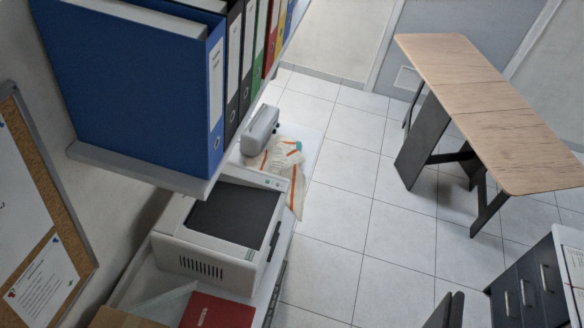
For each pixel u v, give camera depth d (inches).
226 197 53.09
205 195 31.08
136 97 27.16
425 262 99.18
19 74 25.31
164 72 24.90
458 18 116.19
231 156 66.82
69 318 40.34
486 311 92.82
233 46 27.66
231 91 30.46
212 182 32.00
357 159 119.24
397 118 134.37
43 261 32.52
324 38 131.82
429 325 60.76
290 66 142.52
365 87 140.08
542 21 110.33
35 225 30.25
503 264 101.97
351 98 138.03
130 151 31.70
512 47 117.89
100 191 38.99
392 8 118.48
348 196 109.52
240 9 26.78
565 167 85.27
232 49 27.64
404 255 99.67
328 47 133.73
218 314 49.12
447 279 96.91
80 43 25.06
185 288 47.66
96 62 25.85
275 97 132.78
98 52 25.19
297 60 140.47
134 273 50.65
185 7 24.62
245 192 53.58
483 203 104.00
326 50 134.71
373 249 99.57
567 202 119.56
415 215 108.41
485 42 118.95
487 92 99.47
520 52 117.79
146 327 42.26
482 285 97.16
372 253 98.78
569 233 73.70
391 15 120.16
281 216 57.59
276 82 138.11
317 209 105.22
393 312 89.55
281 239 57.76
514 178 80.92
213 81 25.71
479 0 111.32
